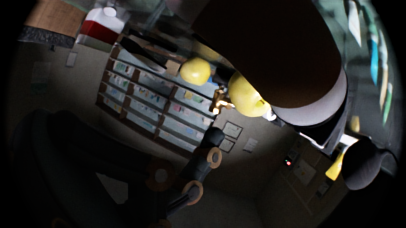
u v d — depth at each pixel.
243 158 2.119
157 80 1.790
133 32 0.216
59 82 0.880
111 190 1.143
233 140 2.071
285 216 1.218
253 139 2.049
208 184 2.257
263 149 2.071
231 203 1.959
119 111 1.955
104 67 1.752
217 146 0.089
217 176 2.211
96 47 0.151
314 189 1.044
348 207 1.523
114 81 2.000
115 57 1.864
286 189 1.592
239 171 2.170
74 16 0.100
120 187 1.284
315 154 1.358
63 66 0.851
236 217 1.616
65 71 0.925
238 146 2.085
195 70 0.274
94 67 1.503
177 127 2.069
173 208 0.051
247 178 2.191
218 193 2.144
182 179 0.067
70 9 0.077
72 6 0.076
